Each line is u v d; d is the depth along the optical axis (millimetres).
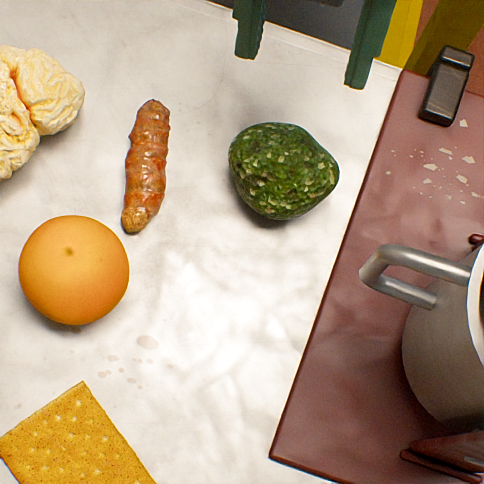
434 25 1126
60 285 712
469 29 1095
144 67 808
